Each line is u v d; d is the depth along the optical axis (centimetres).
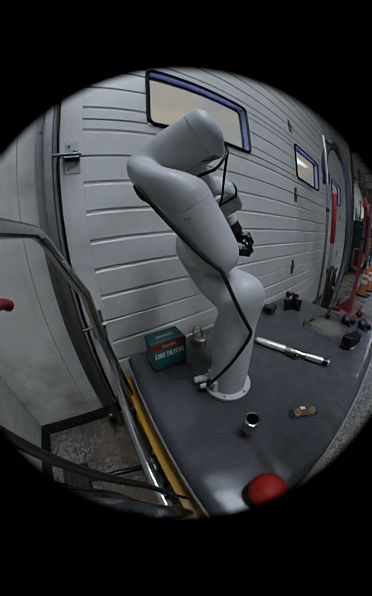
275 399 36.4
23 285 47.9
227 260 26.8
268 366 47.7
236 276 30.6
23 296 48.7
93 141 41.7
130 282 64.2
